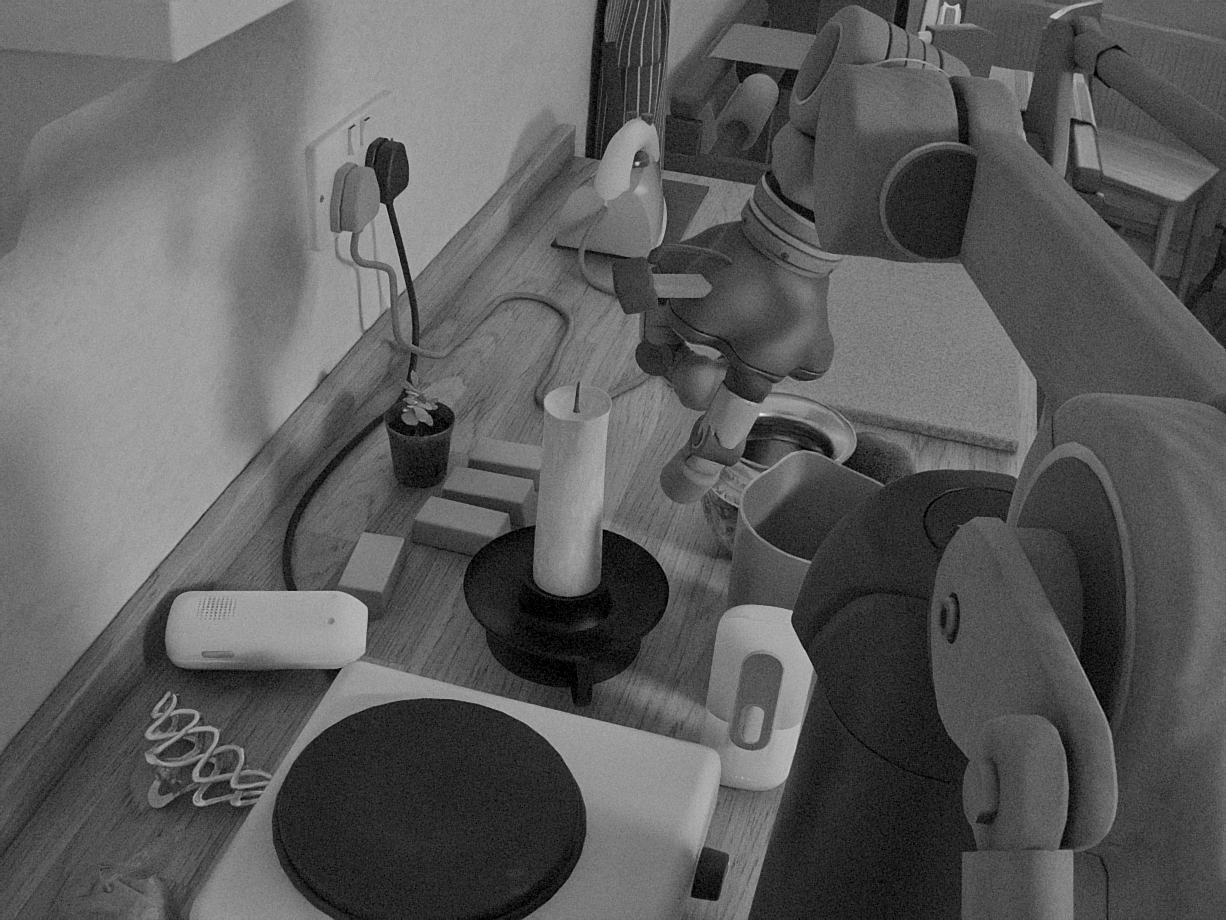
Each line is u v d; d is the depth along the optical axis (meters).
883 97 0.539
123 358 0.787
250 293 0.933
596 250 1.376
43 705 0.760
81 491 0.769
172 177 0.797
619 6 1.689
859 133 0.534
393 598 0.927
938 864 0.469
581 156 1.752
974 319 1.305
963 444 1.135
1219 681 0.235
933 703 0.438
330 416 1.070
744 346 0.694
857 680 0.461
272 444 1.004
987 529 0.268
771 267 0.691
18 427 0.694
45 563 0.745
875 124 0.535
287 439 1.011
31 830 0.730
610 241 1.363
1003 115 0.539
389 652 0.881
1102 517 0.260
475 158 1.344
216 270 0.878
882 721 0.454
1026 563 0.256
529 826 0.670
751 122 2.268
